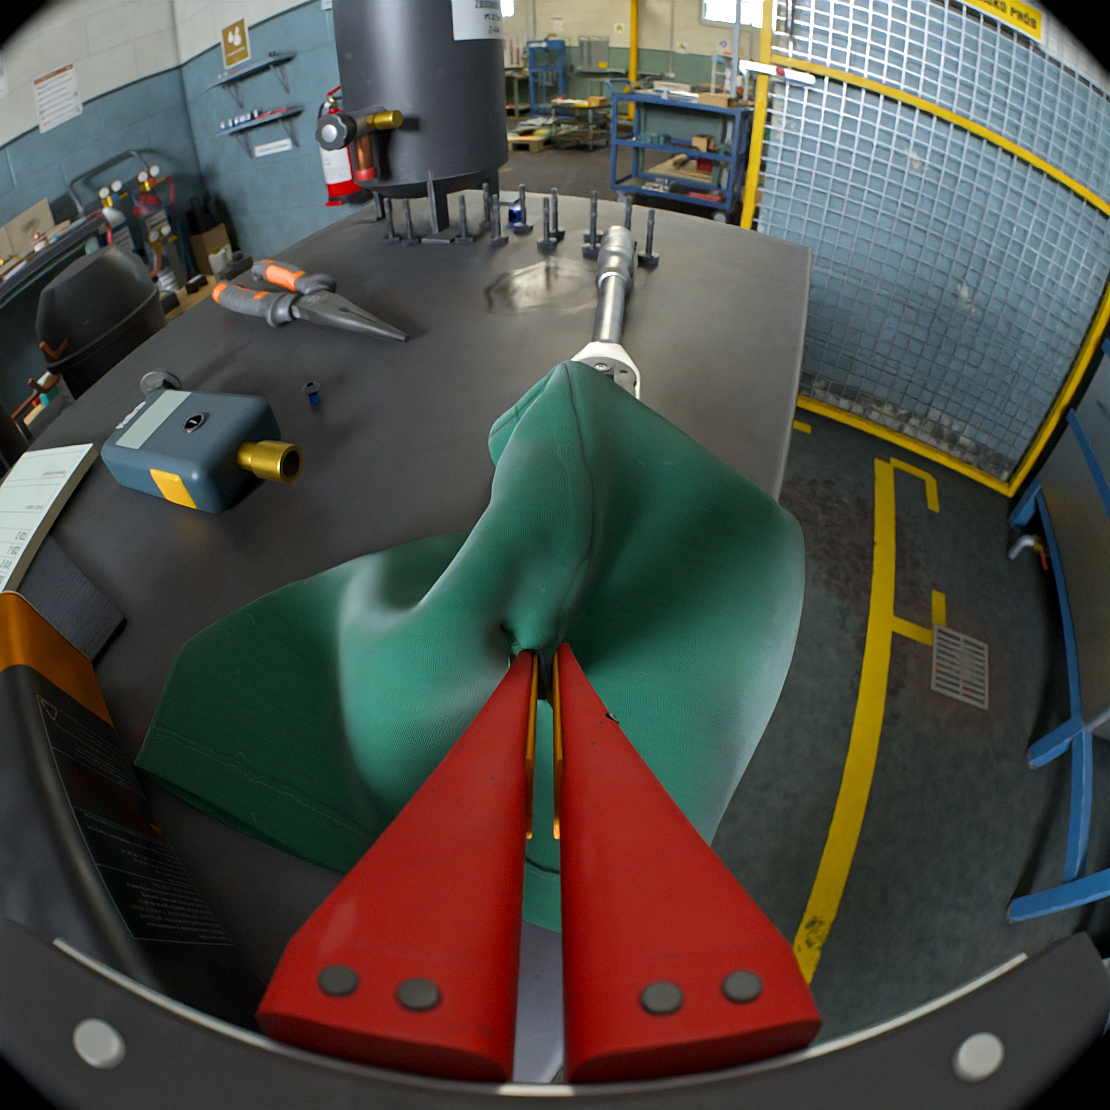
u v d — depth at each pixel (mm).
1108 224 575
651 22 5547
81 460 246
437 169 391
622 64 6419
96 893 71
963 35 481
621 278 322
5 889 60
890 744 944
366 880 57
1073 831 563
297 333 336
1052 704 926
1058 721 893
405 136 359
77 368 409
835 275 1290
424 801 77
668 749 150
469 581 127
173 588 201
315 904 128
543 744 149
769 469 237
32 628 123
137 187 1476
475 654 132
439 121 354
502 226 457
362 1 247
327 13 1086
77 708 126
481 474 237
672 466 186
